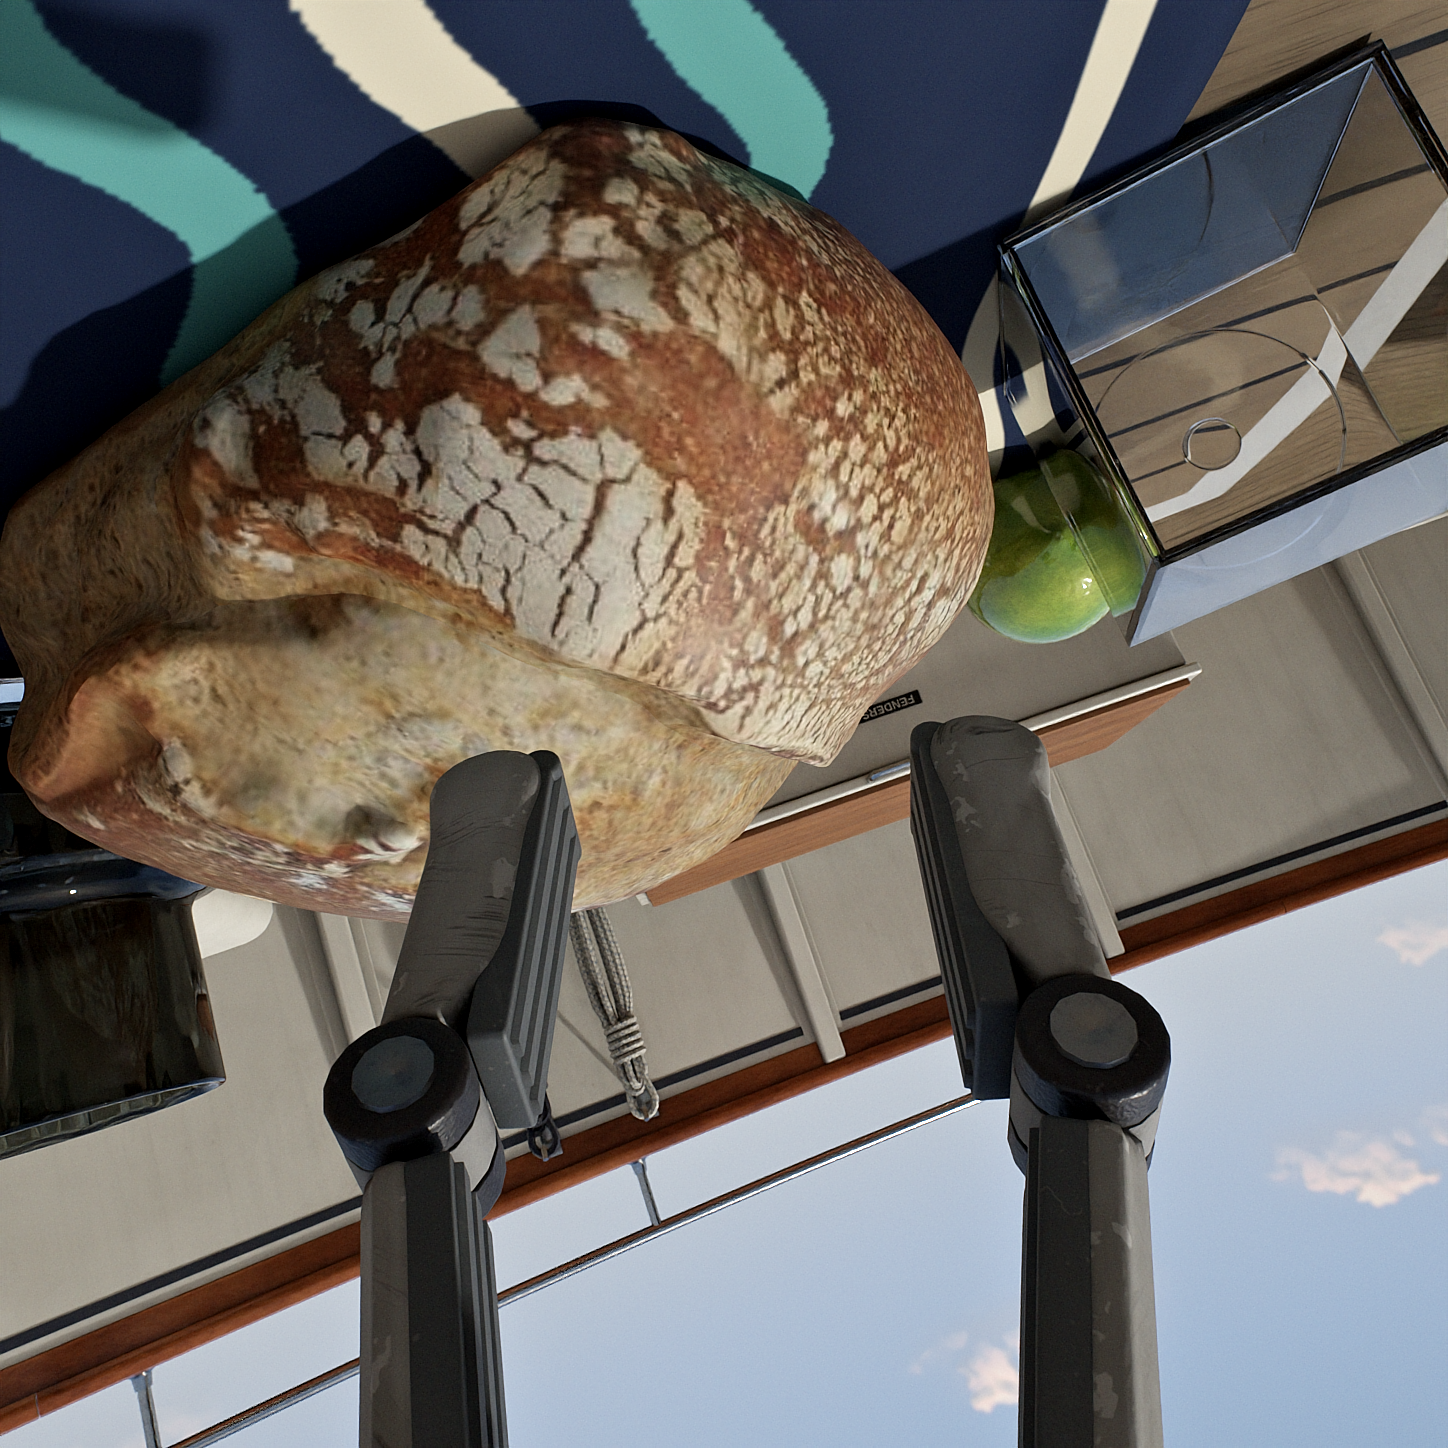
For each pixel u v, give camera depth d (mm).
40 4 157
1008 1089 118
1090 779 2936
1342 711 3062
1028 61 226
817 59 207
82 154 178
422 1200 101
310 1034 2324
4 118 170
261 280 211
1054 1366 88
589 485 190
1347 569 3114
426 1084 107
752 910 2668
